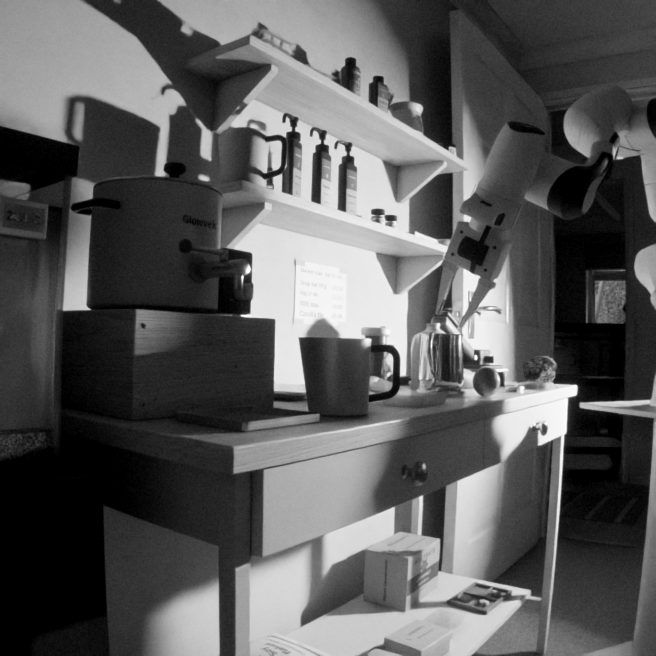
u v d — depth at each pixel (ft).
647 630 4.168
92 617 1.931
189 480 2.285
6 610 1.678
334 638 4.490
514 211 3.411
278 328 4.683
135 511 2.481
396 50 6.168
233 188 3.532
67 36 3.171
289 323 4.788
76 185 3.276
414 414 2.946
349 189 4.591
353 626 4.714
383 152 5.657
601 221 21.396
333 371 2.797
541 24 8.161
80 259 3.310
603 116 3.737
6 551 1.696
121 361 2.426
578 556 7.963
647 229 12.460
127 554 3.531
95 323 2.550
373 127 4.985
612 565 7.524
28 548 1.758
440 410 3.146
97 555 1.964
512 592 5.387
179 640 3.828
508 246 3.534
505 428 3.968
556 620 5.965
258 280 4.503
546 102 8.954
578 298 24.261
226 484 2.050
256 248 4.484
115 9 3.422
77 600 1.888
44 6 3.035
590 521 9.659
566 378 13.551
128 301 2.600
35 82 3.032
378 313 5.840
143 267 2.607
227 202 3.805
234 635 2.010
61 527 1.859
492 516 7.010
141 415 2.406
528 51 8.981
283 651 3.961
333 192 5.256
